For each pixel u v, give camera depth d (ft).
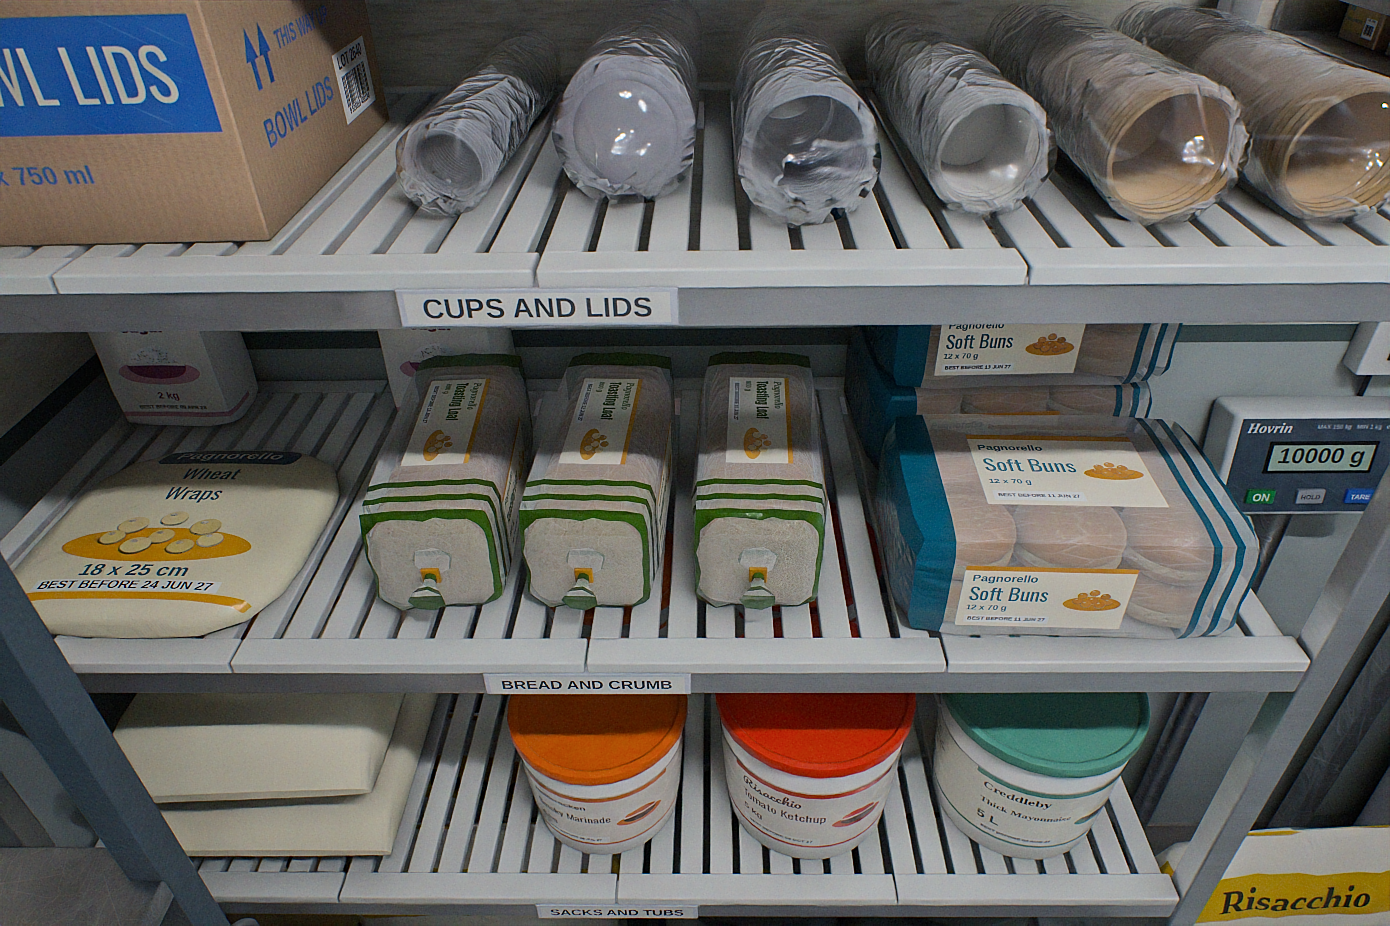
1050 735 3.094
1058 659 2.541
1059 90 2.259
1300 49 2.100
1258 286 1.876
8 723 3.235
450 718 4.279
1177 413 4.025
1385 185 2.006
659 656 2.572
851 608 3.709
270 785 3.085
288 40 2.117
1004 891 3.282
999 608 2.510
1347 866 3.970
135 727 3.151
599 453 2.716
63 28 1.755
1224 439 3.875
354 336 3.846
